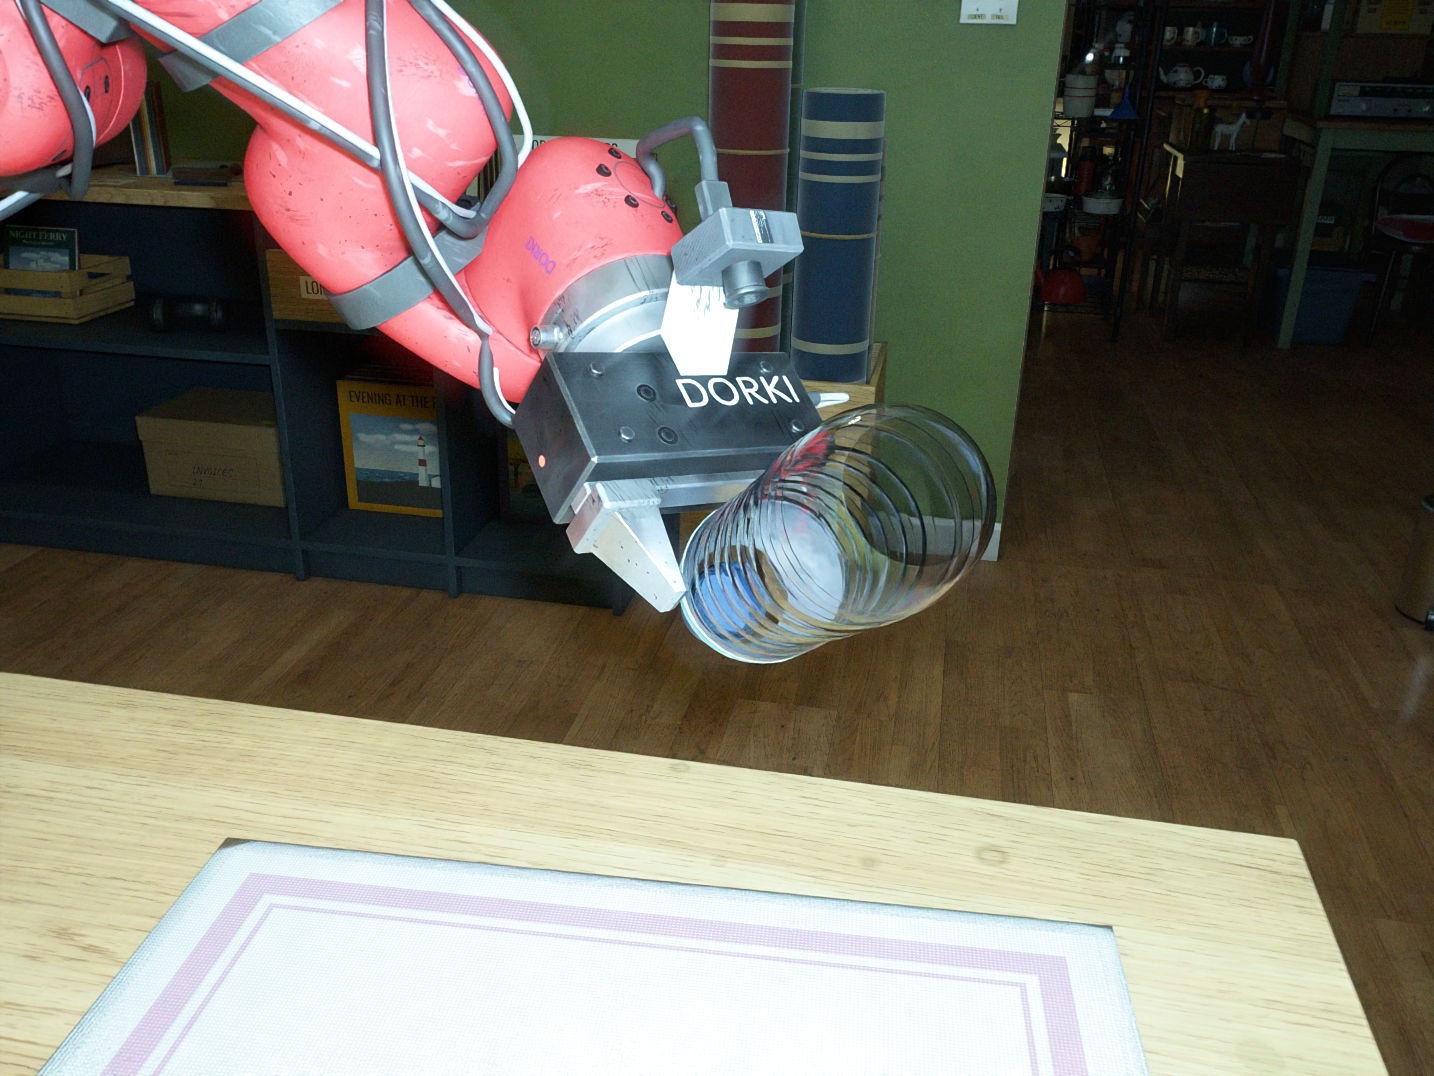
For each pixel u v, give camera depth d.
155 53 2.916
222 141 2.967
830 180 2.358
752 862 0.565
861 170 2.354
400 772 0.625
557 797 0.608
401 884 0.543
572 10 2.695
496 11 2.728
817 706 2.330
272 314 2.547
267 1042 0.459
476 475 2.766
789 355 2.769
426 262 0.482
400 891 0.539
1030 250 2.700
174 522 2.828
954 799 0.614
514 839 0.576
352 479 2.899
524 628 2.598
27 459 3.194
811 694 2.371
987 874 0.560
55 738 0.647
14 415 3.140
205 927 0.515
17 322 2.803
